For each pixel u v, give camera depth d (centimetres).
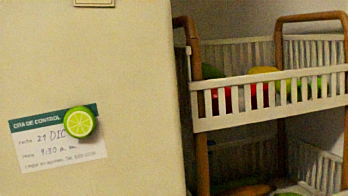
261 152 91.2
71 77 41.5
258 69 75.9
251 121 55.2
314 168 78.8
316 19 68.7
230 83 52.9
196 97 52.0
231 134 123.1
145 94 44.2
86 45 41.4
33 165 41.7
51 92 41.2
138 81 43.8
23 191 41.9
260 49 105.9
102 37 41.8
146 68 43.8
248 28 112.1
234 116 54.2
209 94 52.5
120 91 43.4
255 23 106.7
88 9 40.8
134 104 44.1
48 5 39.5
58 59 40.8
